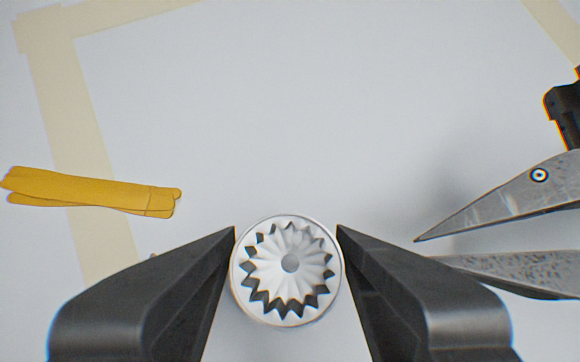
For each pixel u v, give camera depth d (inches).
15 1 11.41
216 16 11.73
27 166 9.60
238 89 10.84
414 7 12.42
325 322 8.75
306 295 5.54
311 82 11.09
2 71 10.52
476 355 2.65
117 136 10.06
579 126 6.19
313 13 12.03
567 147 6.34
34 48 10.85
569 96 6.39
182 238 9.21
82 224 9.16
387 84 11.25
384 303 4.42
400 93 11.17
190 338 3.98
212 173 9.87
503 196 5.05
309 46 11.56
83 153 9.81
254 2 12.03
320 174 10.06
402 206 9.90
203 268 4.03
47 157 9.72
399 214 9.81
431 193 10.09
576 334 9.03
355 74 11.30
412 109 10.99
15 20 11.15
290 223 5.55
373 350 4.07
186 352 3.85
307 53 11.46
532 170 4.96
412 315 2.95
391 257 3.88
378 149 10.45
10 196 9.17
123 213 9.32
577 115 6.26
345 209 9.76
